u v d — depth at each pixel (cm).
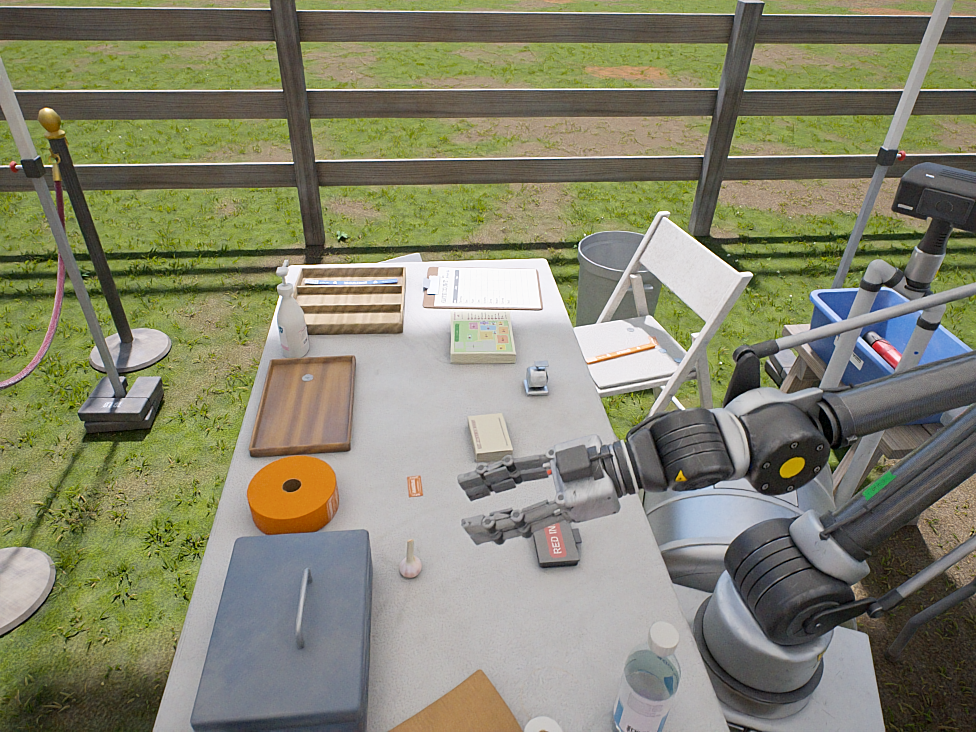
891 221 412.4
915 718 163.1
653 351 210.2
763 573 93.5
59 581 189.4
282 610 90.1
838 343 132.3
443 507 117.8
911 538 208.9
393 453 128.6
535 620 100.0
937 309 121.9
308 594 92.2
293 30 305.4
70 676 167.1
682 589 120.3
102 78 657.4
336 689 81.4
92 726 157.4
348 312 169.3
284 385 144.2
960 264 366.0
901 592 89.0
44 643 174.1
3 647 172.9
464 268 190.2
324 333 161.4
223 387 263.3
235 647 85.6
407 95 336.6
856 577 90.2
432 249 366.8
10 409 249.7
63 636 175.8
